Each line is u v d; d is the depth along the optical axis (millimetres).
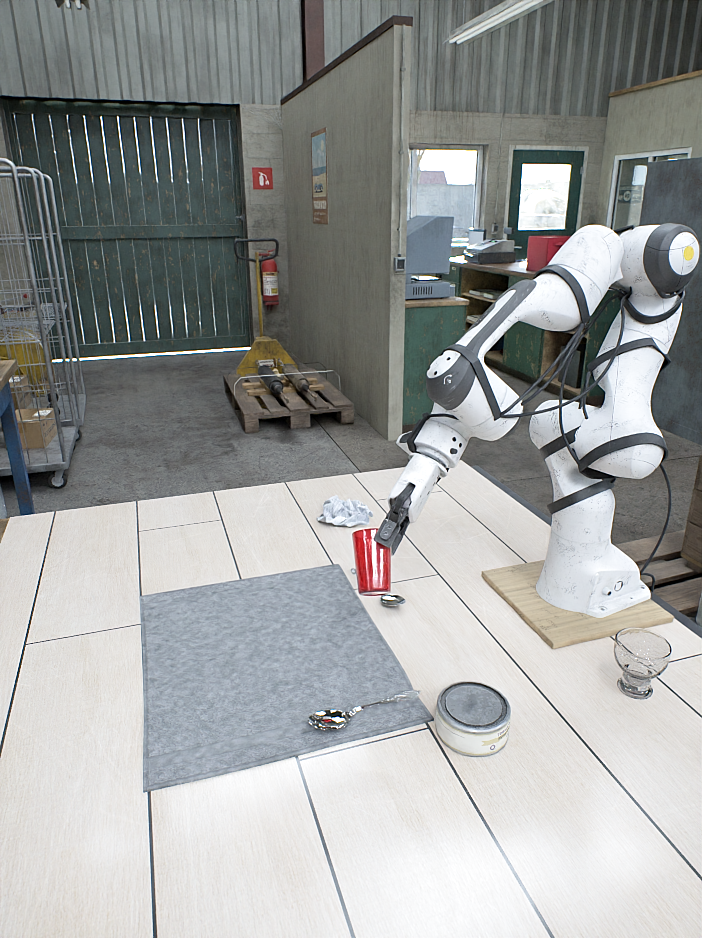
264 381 5098
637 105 6910
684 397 4415
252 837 838
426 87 6718
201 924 736
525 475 3864
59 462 3648
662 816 863
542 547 1546
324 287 5587
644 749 969
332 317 5450
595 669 1137
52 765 948
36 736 1001
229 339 7278
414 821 858
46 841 834
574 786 908
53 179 6300
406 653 1181
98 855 816
